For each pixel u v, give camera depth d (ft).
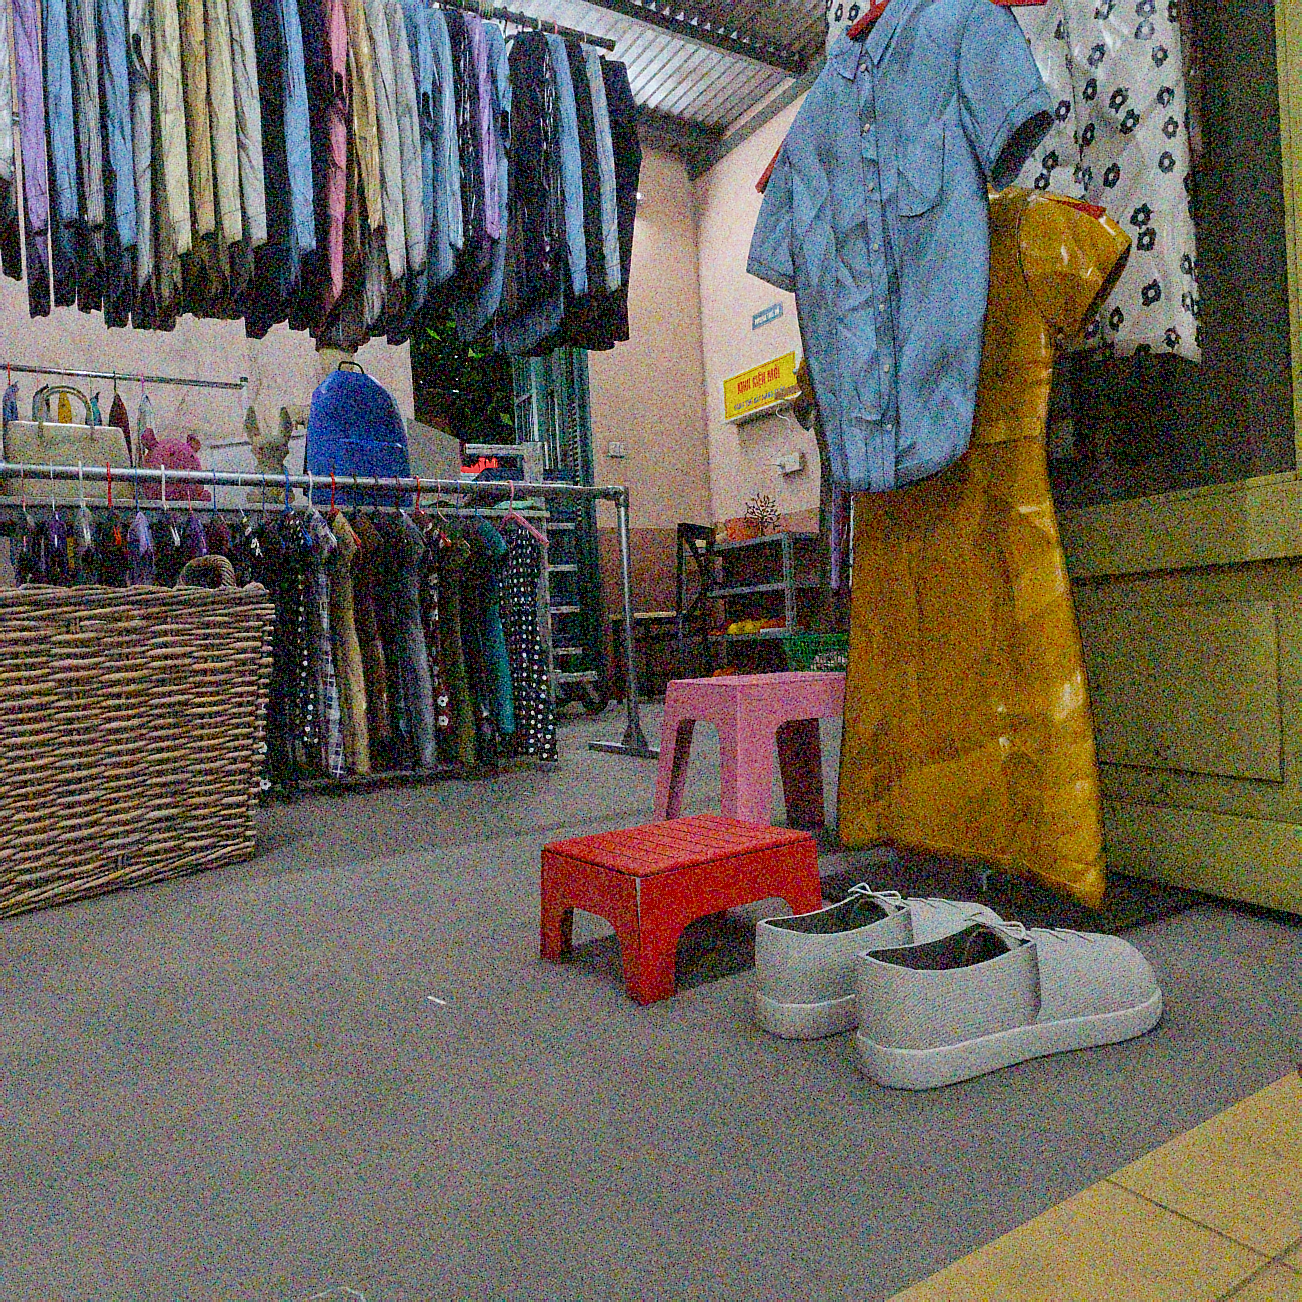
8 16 12.830
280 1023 2.728
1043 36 3.310
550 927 3.148
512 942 3.372
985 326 3.076
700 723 11.661
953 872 3.857
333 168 6.877
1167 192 3.022
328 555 6.802
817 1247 1.609
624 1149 1.954
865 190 3.384
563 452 17.542
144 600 4.426
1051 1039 2.270
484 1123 2.092
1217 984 2.651
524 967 3.102
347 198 7.155
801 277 3.707
